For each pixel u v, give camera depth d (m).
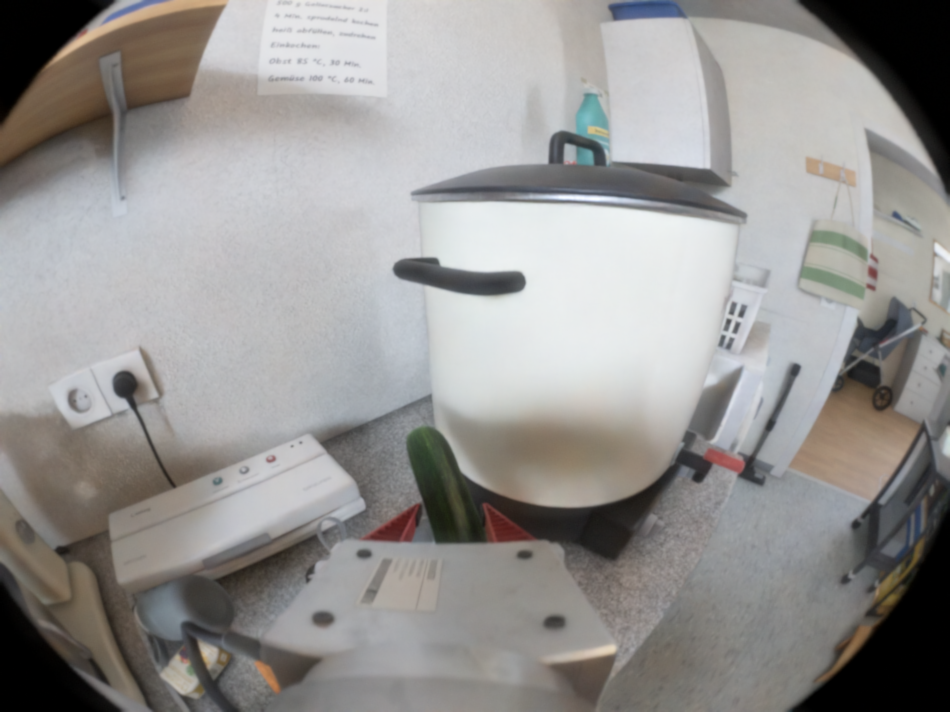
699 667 0.580
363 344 0.616
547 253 0.237
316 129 0.416
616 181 0.213
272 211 0.430
